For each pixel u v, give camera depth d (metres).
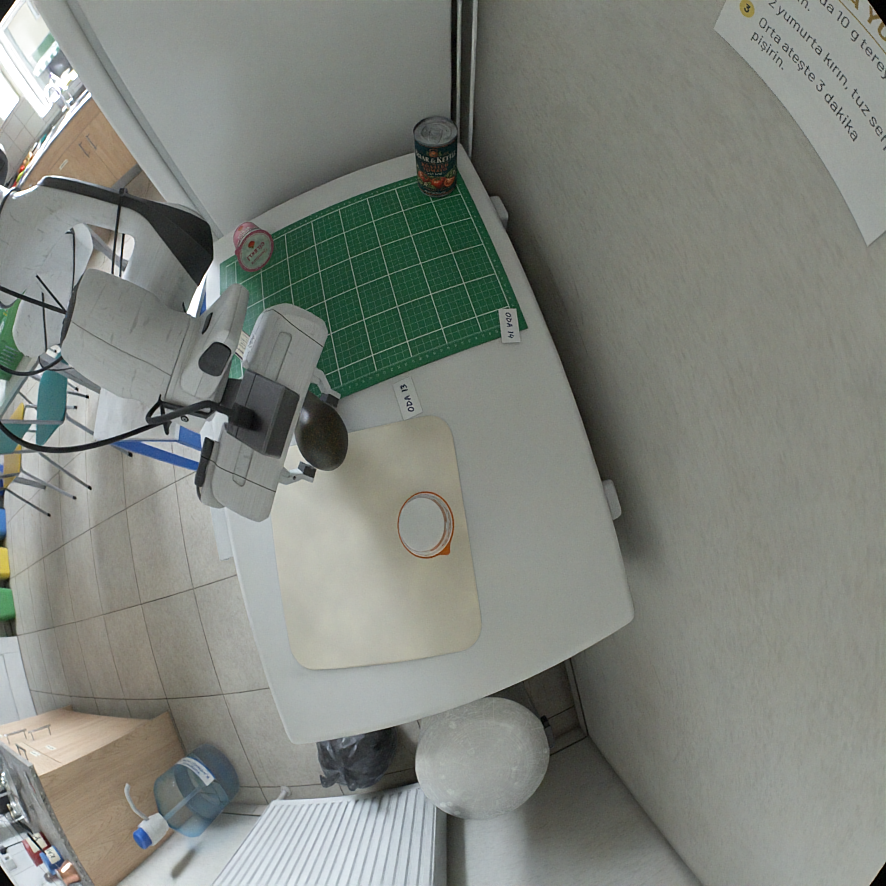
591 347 0.517
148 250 0.245
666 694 0.469
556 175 0.434
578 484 0.441
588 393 0.572
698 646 0.369
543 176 0.469
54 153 0.932
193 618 1.204
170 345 0.236
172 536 1.264
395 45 0.397
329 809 0.875
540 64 0.337
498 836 0.731
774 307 0.180
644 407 0.419
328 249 0.504
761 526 0.242
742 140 0.145
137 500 1.292
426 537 0.354
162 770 0.885
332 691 0.399
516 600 0.418
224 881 0.466
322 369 0.469
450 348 0.471
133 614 1.194
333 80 0.420
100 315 0.181
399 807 0.845
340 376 0.467
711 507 0.320
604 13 0.194
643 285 0.347
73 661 1.114
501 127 0.526
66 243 0.316
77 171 1.231
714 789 0.304
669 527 0.416
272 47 0.319
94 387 1.025
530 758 0.608
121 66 0.189
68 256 0.330
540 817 0.750
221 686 1.154
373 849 0.660
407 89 0.486
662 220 0.277
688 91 0.169
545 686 1.159
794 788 0.142
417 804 0.849
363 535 0.433
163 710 1.113
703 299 0.262
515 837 0.704
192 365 0.243
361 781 0.864
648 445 0.431
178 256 0.267
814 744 0.134
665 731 0.476
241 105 0.383
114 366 0.201
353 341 0.475
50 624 1.143
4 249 0.106
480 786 0.595
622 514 0.551
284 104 0.422
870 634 0.096
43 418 0.907
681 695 0.419
